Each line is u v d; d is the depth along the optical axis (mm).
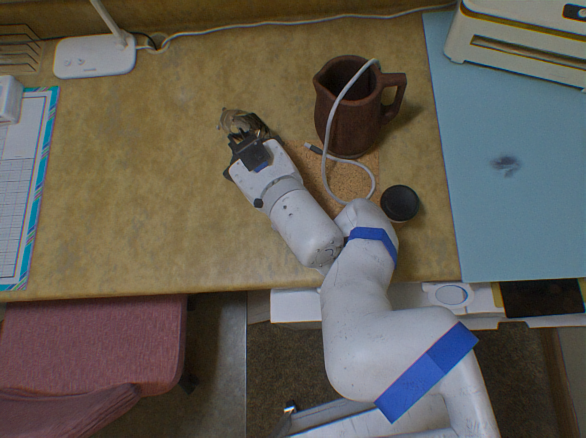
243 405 1384
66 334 1075
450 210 796
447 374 379
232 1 907
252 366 1419
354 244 537
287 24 947
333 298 471
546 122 830
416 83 883
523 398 1336
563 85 852
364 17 939
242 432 1360
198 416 1383
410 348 383
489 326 1108
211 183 846
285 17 954
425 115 860
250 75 917
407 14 938
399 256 776
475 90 862
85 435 708
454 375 375
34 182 866
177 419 1385
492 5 740
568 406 1252
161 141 882
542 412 1320
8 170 878
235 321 1467
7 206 853
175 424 1380
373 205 626
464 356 377
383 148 844
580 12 718
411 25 928
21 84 930
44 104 922
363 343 391
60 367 1051
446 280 780
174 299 1094
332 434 856
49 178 873
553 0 734
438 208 799
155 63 943
